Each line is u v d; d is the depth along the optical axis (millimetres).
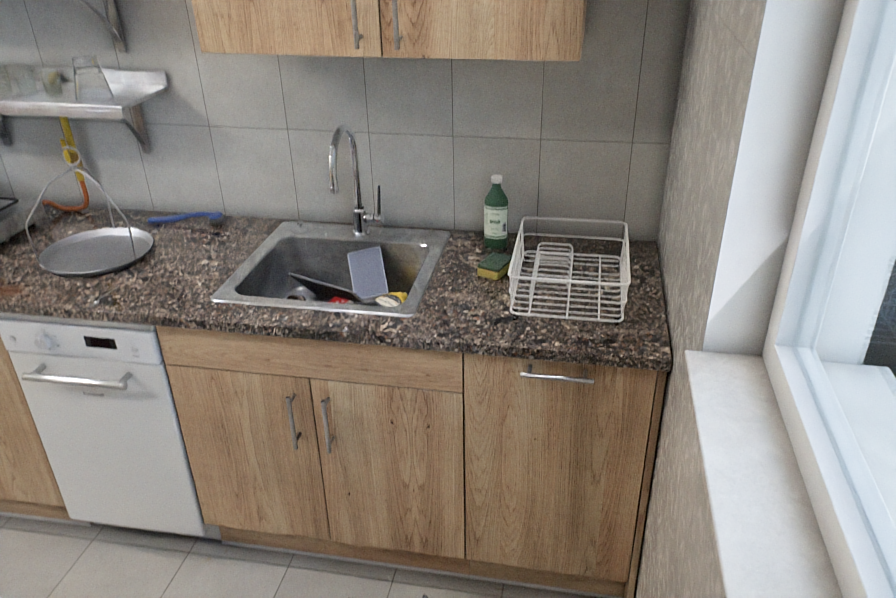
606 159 2043
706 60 1470
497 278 1933
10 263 2079
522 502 1937
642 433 1756
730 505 946
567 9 1566
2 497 2332
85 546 2352
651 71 1909
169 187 2351
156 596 2180
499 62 1969
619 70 1923
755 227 1137
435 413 1846
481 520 1997
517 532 1993
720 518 927
